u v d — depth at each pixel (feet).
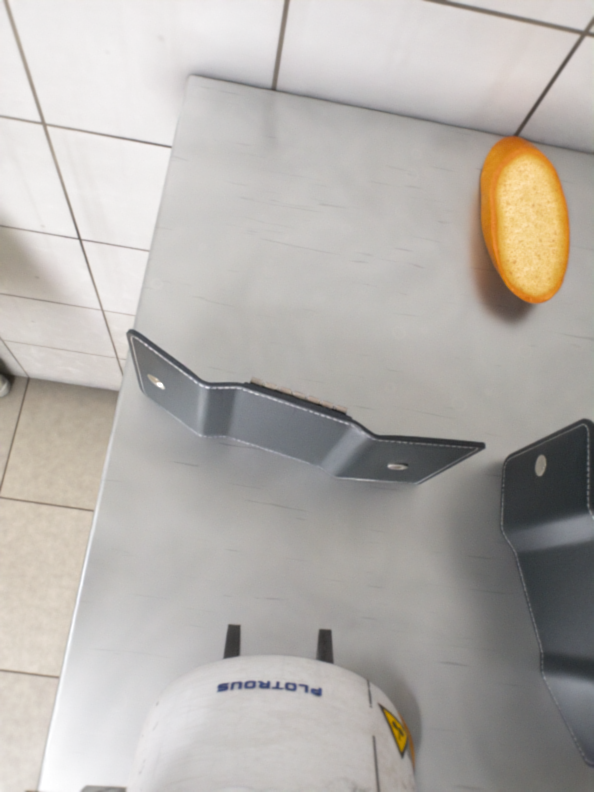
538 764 1.298
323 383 1.478
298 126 1.677
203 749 0.515
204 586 1.318
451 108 1.710
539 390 1.542
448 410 1.498
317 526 1.382
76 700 1.228
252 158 1.631
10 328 3.582
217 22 1.546
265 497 1.386
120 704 1.236
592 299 1.635
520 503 1.351
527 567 1.365
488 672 1.338
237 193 1.596
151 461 1.378
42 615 3.971
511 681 1.338
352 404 1.472
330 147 1.670
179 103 1.814
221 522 1.359
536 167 1.651
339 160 1.662
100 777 1.196
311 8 1.480
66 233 2.553
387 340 1.530
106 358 3.850
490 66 1.569
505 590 1.392
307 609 1.330
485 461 1.472
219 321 1.491
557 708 1.332
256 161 1.630
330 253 1.579
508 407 1.519
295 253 1.567
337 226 1.604
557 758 1.305
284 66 1.647
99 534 1.322
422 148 1.706
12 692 3.828
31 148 2.080
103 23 1.587
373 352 1.516
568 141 1.768
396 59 1.584
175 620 1.292
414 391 1.501
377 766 0.520
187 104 1.654
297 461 1.418
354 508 1.403
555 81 1.586
